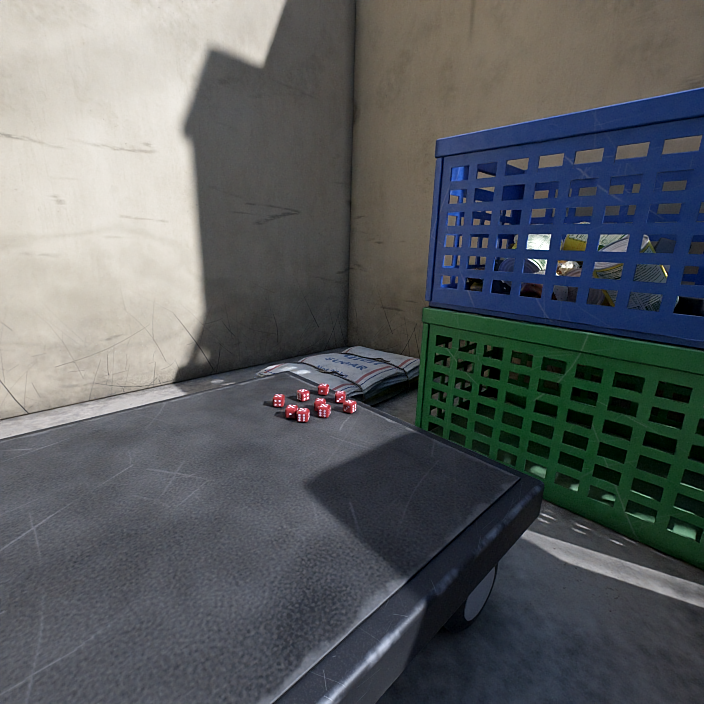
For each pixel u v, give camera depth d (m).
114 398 0.989
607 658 0.392
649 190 0.470
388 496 0.368
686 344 0.473
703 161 0.433
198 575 0.275
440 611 0.280
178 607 0.251
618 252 0.503
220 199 1.081
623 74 0.788
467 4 0.990
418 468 0.415
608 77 0.807
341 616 0.248
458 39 1.022
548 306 0.576
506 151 0.581
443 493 0.374
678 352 0.475
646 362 0.500
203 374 1.158
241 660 0.220
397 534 0.320
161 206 0.982
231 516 0.335
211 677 0.211
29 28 0.754
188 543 0.304
